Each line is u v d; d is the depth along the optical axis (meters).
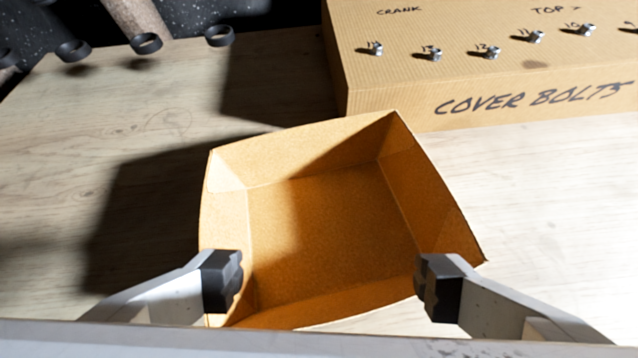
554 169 0.242
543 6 0.267
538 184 0.234
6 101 0.360
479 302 0.067
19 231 0.241
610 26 0.238
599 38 0.229
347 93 0.222
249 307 0.180
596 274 0.189
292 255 0.210
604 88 0.238
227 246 0.185
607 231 0.206
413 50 0.237
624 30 0.233
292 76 0.351
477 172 0.246
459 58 0.225
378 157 0.256
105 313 0.056
